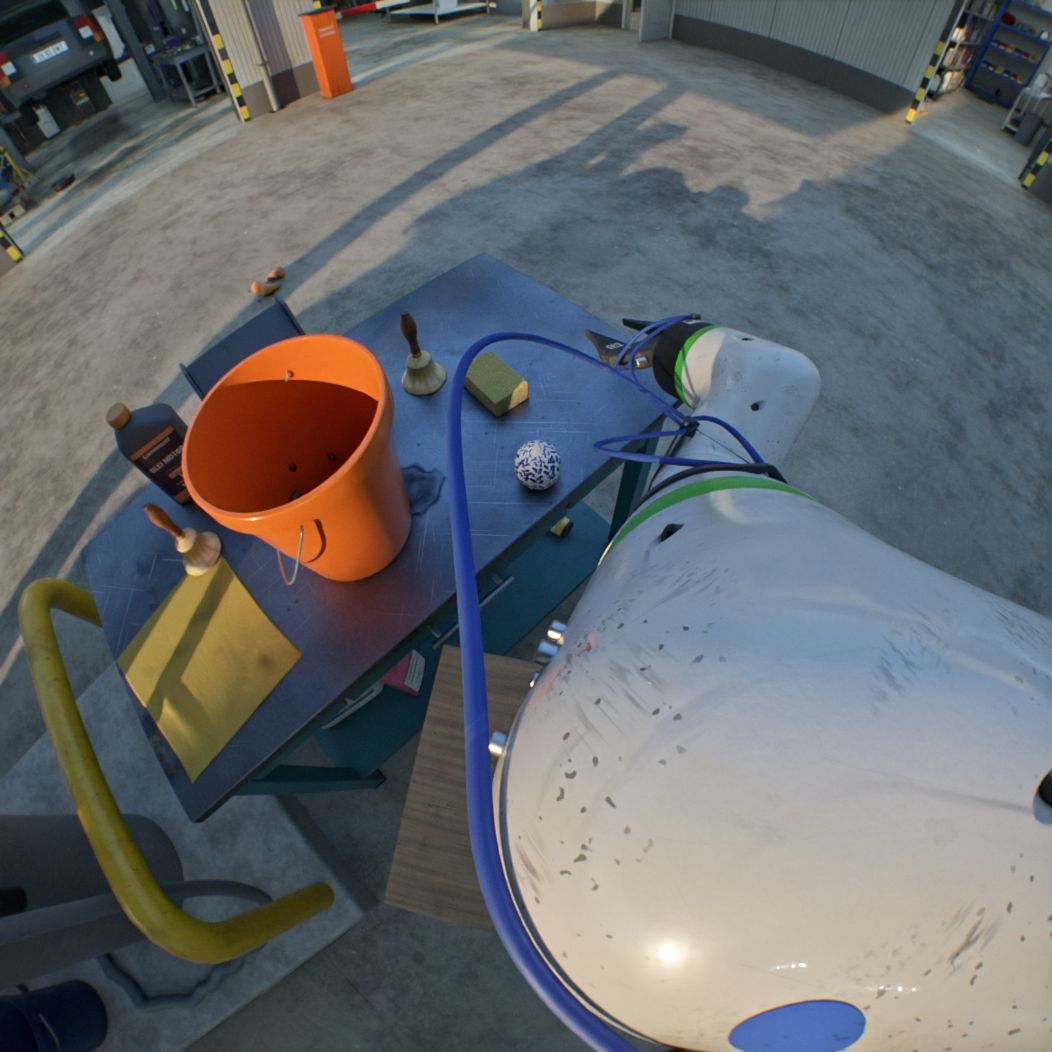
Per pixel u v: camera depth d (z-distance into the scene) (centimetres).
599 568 16.1
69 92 637.5
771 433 43.2
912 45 343.8
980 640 6.3
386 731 123.0
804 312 221.2
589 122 336.7
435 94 393.1
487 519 75.4
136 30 643.3
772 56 473.2
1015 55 518.5
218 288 247.0
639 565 11.2
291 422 65.7
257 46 351.5
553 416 83.7
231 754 59.7
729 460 44.1
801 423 44.0
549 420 83.3
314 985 104.2
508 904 6.7
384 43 576.9
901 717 5.4
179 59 440.3
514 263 237.2
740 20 459.1
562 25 571.6
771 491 14.9
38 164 553.5
